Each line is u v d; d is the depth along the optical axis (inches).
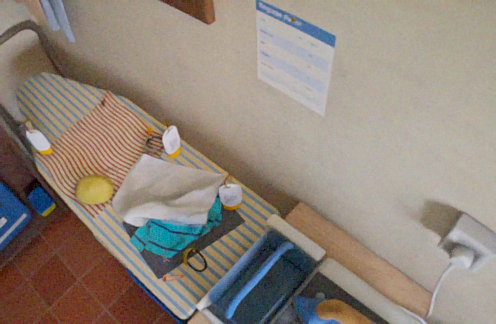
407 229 29.66
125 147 42.86
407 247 31.30
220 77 33.72
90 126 44.68
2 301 67.86
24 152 74.46
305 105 28.27
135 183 40.26
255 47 27.69
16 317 66.23
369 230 33.77
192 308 33.49
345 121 26.50
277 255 28.62
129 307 67.57
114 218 38.35
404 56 19.53
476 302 29.15
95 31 46.01
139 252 36.27
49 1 43.82
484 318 29.74
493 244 22.40
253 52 28.25
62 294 68.84
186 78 38.10
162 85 43.10
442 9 16.14
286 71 27.11
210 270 35.29
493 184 20.59
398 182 26.78
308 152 32.28
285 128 32.23
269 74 28.67
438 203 25.15
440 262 29.30
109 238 37.21
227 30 28.49
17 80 64.53
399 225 30.08
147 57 40.89
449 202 24.30
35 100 47.65
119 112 45.58
